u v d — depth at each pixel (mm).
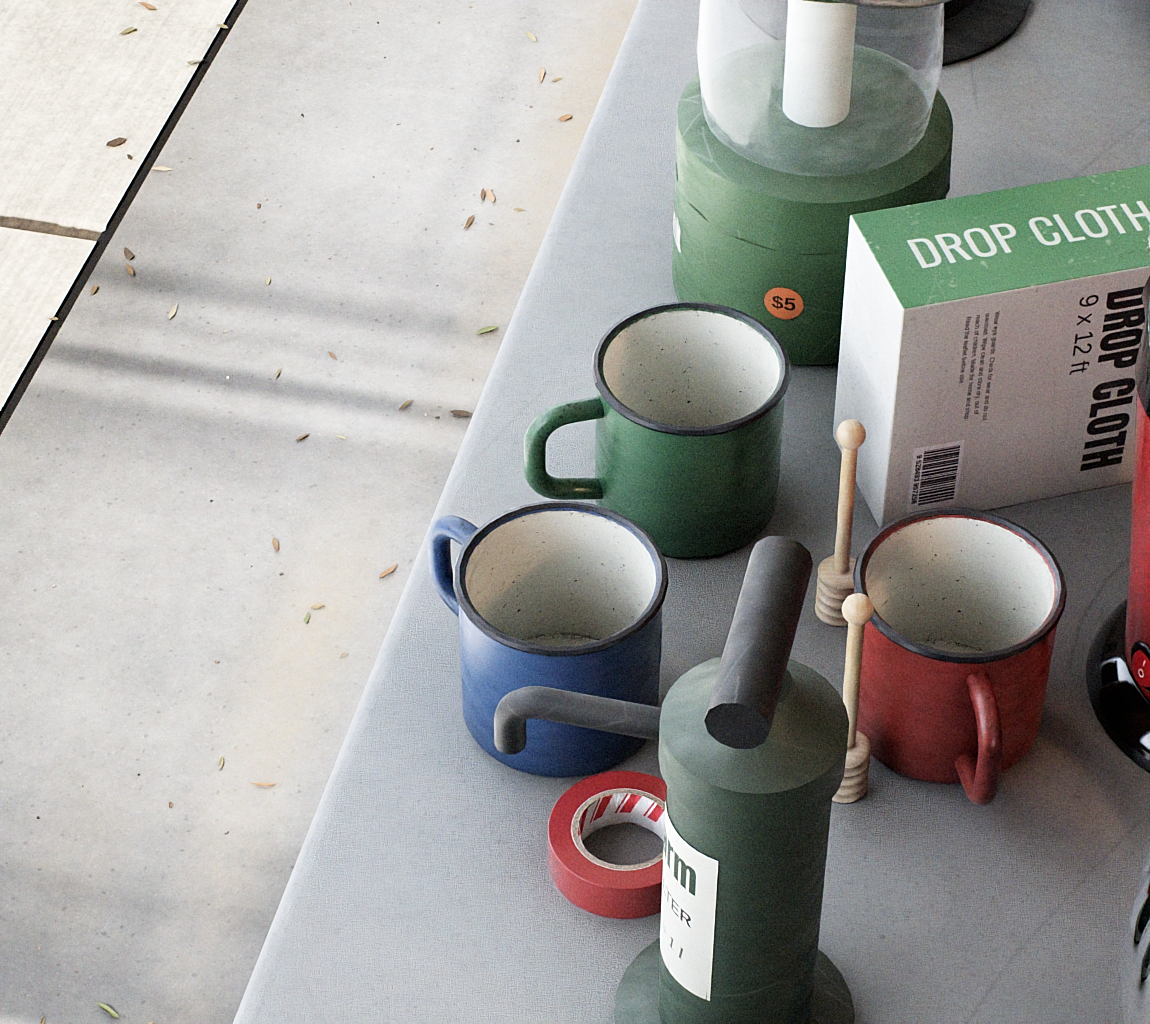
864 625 1167
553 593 1274
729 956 1071
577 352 1435
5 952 2098
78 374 2554
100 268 2659
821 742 1016
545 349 1436
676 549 1326
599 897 1177
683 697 1031
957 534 1245
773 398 1290
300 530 2414
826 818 1044
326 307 2619
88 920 2121
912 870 1202
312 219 2710
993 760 1171
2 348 2579
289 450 2484
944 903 1189
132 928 2116
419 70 2881
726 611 1308
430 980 1161
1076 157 1551
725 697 968
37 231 2708
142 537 2408
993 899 1191
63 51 2907
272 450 2484
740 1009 1092
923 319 1262
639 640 1200
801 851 1039
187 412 2518
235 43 2916
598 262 1485
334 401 2529
